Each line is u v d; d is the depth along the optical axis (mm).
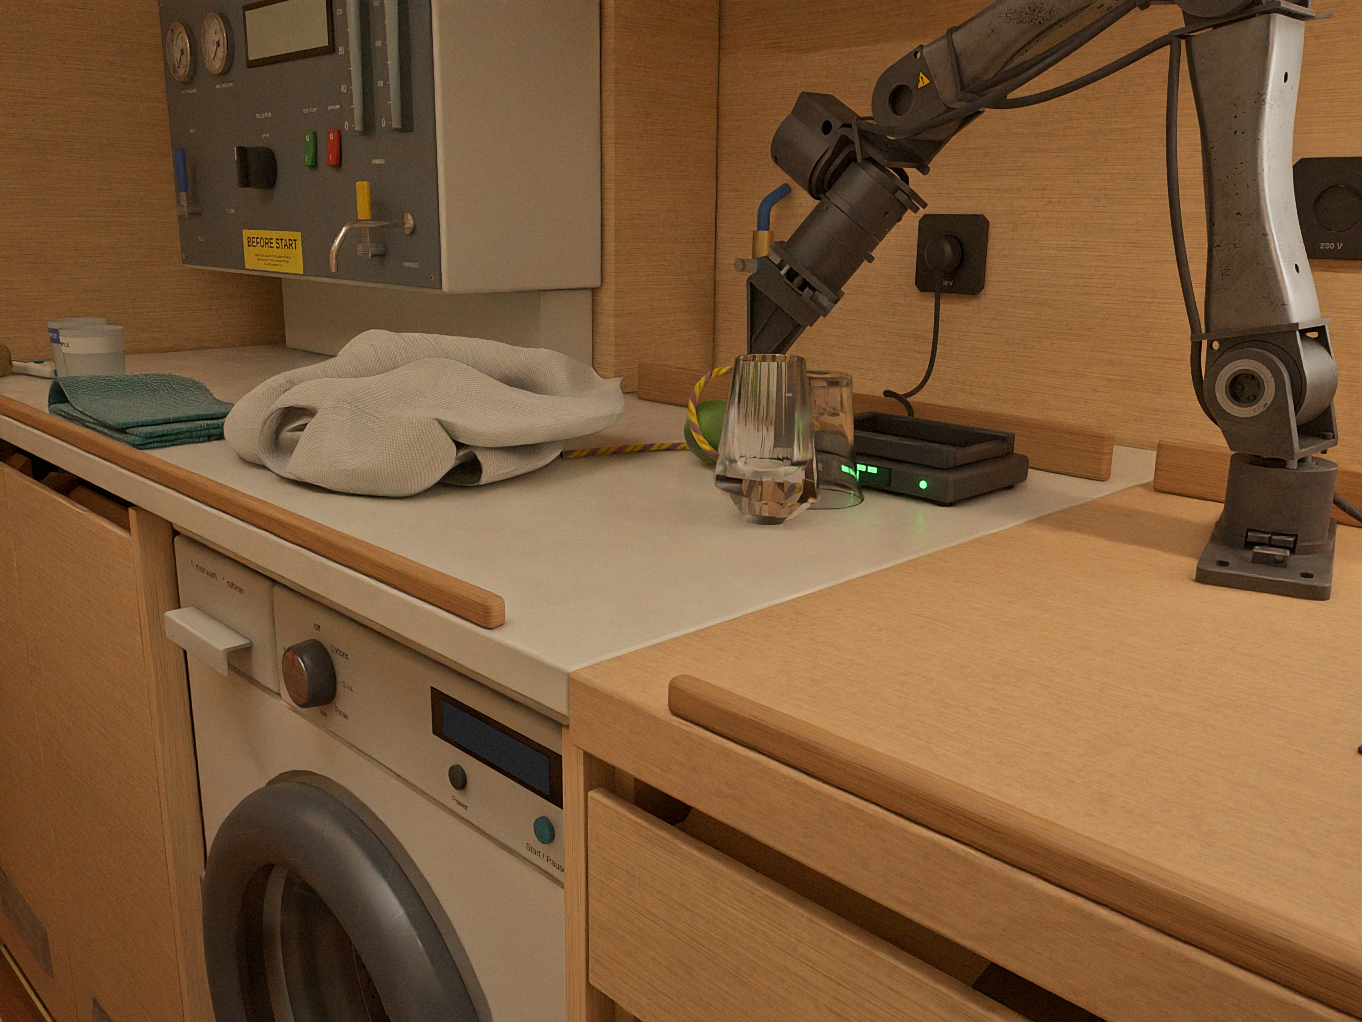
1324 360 758
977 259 1236
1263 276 739
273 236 1535
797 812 477
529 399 993
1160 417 1134
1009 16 834
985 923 418
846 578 732
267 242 1550
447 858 785
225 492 860
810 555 778
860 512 891
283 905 1045
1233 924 352
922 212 1289
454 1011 769
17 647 1415
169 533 1054
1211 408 765
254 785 1014
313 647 852
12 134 1623
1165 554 789
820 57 1353
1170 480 958
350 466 903
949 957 487
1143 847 422
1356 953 333
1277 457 740
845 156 982
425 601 678
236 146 1482
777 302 990
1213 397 763
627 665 586
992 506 914
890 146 968
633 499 923
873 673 579
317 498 915
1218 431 1097
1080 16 814
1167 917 367
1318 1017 337
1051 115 1163
